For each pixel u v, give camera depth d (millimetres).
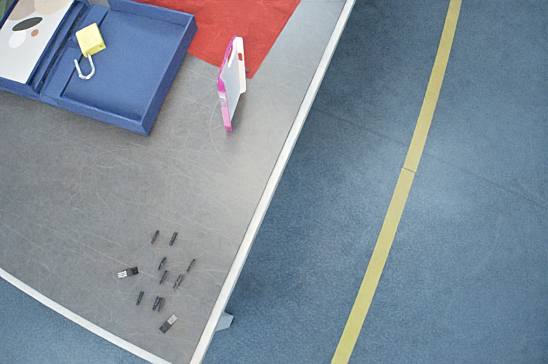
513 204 1507
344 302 1417
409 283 1433
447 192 1518
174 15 679
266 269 1446
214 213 625
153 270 603
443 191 1519
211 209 626
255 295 1423
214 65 688
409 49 1675
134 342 575
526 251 1459
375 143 1565
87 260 605
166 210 625
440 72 1648
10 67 651
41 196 630
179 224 620
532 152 1563
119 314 585
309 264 1451
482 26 1719
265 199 635
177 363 569
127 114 659
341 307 1413
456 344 1375
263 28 707
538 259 1450
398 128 1582
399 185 1523
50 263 603
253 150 650
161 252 609
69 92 670
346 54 1664
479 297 1417
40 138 656
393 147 1562
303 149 1558
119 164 644
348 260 1454
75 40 696
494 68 1662
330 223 1487
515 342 1371
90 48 671
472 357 1362
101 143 653
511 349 1364
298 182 1525
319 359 1368
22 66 651
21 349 1357
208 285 598
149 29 699
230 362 1364
